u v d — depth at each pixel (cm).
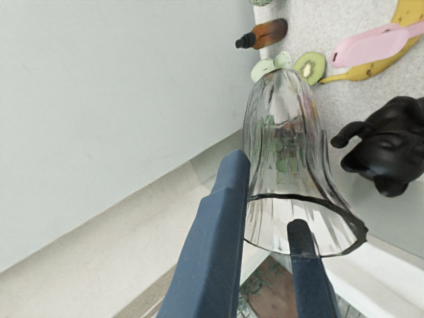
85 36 22.7
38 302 31.3
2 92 20.1
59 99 23.0
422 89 20.9
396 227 21.7
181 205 42.0
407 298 20.6
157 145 32.3
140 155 31.1
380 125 21.6
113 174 29.4
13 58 19.8
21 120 21.6
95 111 25.6
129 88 27.2
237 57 36.8
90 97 24.8
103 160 28.0
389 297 21.7
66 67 22.5
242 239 5.5
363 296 22.7
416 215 22.1
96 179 28.2
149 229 38.3
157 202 41.8
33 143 22.8
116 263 32.9
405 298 20.9
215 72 34.8
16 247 24.8
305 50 29.2
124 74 26.3
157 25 26.9
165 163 34.3
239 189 6.8
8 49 19.5
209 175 48.8
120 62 25.6
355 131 22.2
